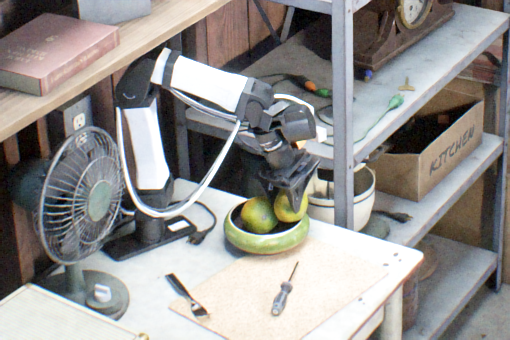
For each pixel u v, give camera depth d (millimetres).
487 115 3826
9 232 2691
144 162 2764
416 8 3433
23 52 2396
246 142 3015
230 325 2578
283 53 3400
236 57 3472
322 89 3166
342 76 2804
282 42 3463
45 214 2539
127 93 2681
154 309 2635
